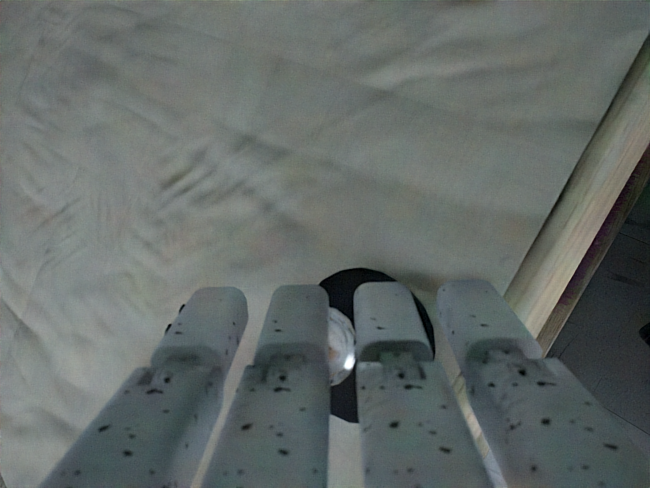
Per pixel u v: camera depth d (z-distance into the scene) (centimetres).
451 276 13.9
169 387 7.3
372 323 9.2
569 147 12.5
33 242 29.8
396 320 9.3
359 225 15.9
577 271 67.6
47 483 5.4
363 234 15.8
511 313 9.4
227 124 20.6
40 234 29.4
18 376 28.4
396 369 7.9
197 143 21.6
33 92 33.2
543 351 70.7
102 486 5.3
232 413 6.7
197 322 9.6
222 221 19.9
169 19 24.5
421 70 15.4
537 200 12.8
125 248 23.7
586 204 12.3
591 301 89.1
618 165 12.5
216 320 9.7
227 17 21.7
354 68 17.0
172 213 21.9
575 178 12.5
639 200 86.9
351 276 14.4
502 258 13.1
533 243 12.9
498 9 14.2
